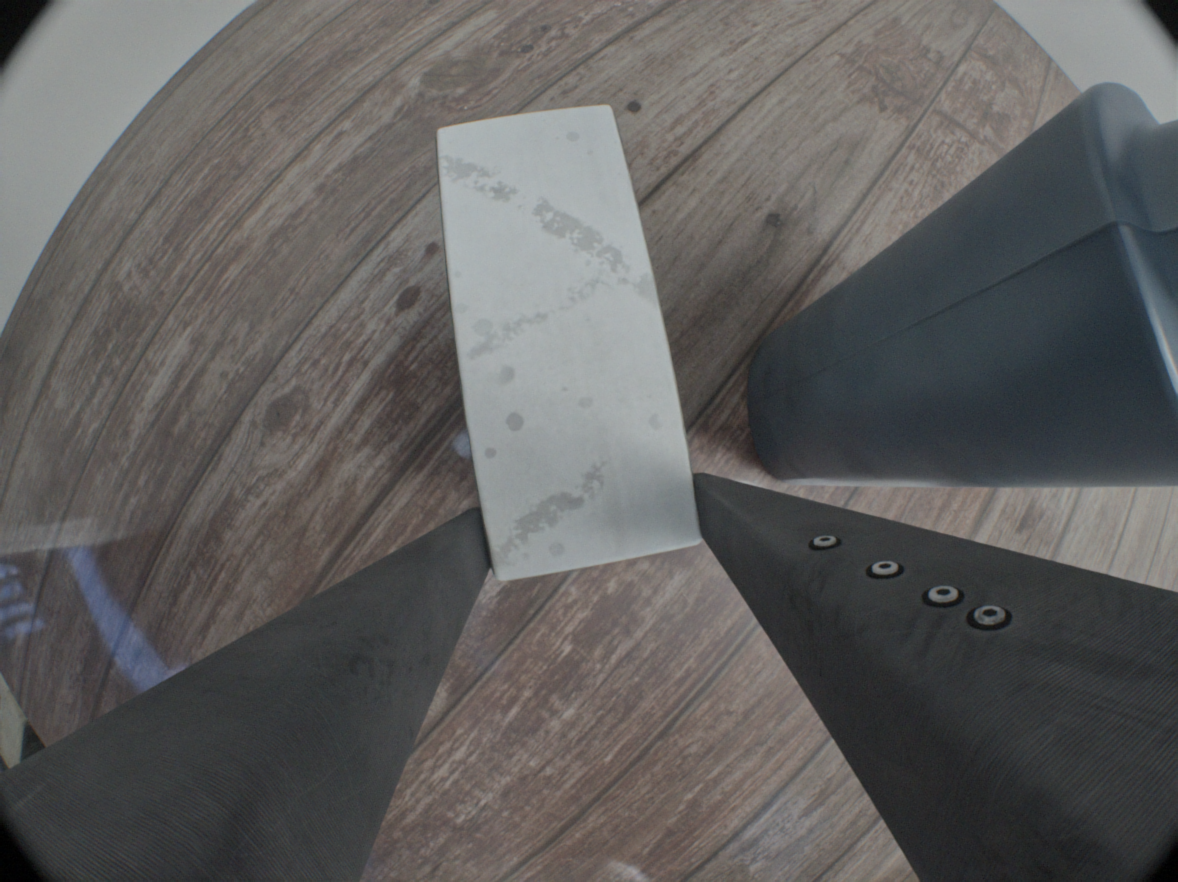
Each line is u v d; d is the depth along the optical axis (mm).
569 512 108
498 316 109
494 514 107
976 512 275
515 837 244
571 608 254
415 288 257
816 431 183
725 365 267
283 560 244
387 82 263
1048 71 324
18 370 228
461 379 109
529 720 249
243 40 257
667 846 250
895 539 52
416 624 64
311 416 250
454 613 80
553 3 275
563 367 109
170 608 235
